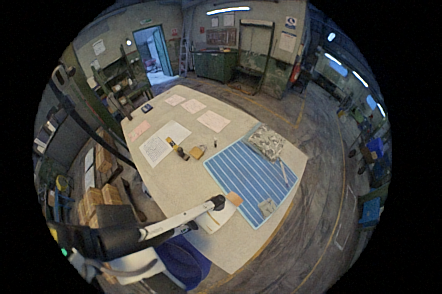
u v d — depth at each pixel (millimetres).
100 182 913
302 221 743
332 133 1418
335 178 909
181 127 479
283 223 783
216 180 342
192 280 287
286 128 1450
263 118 1565
